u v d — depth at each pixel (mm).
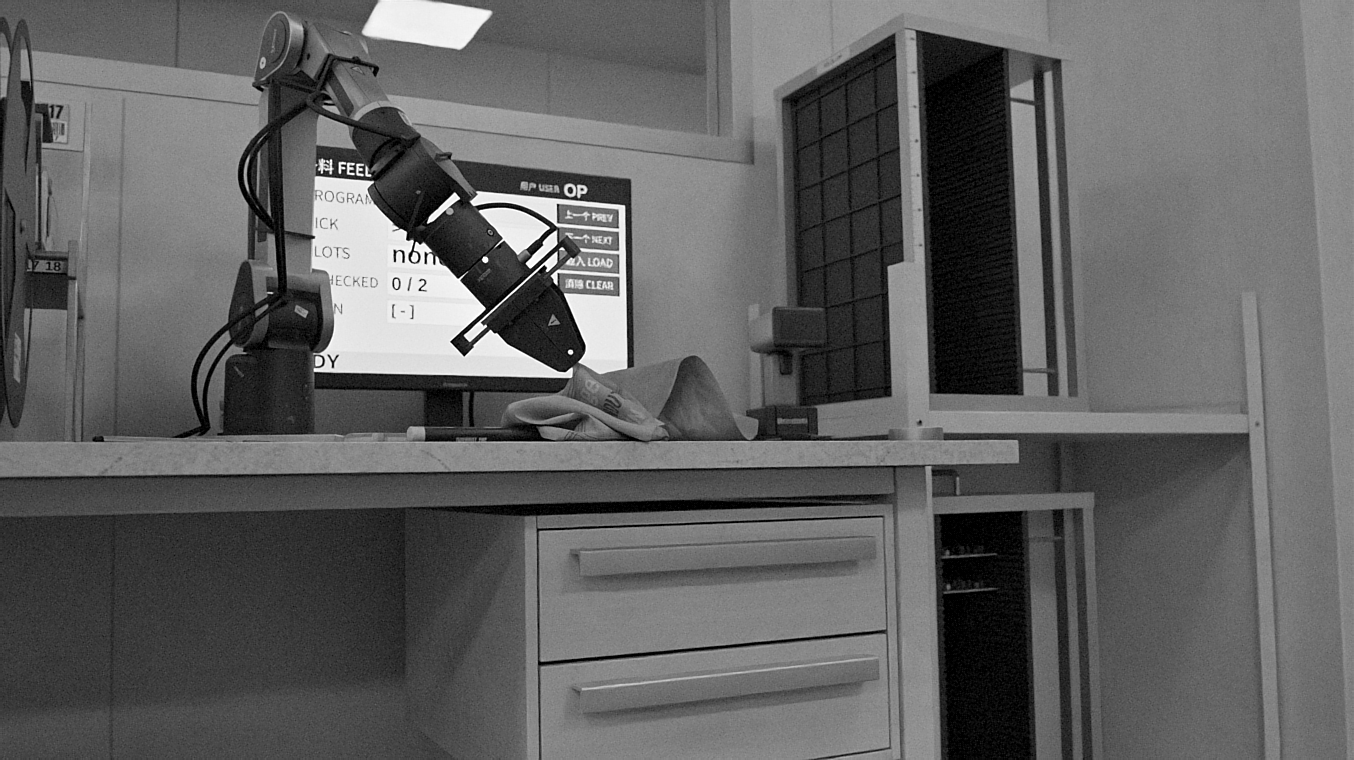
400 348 1449
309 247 1210
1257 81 1861
